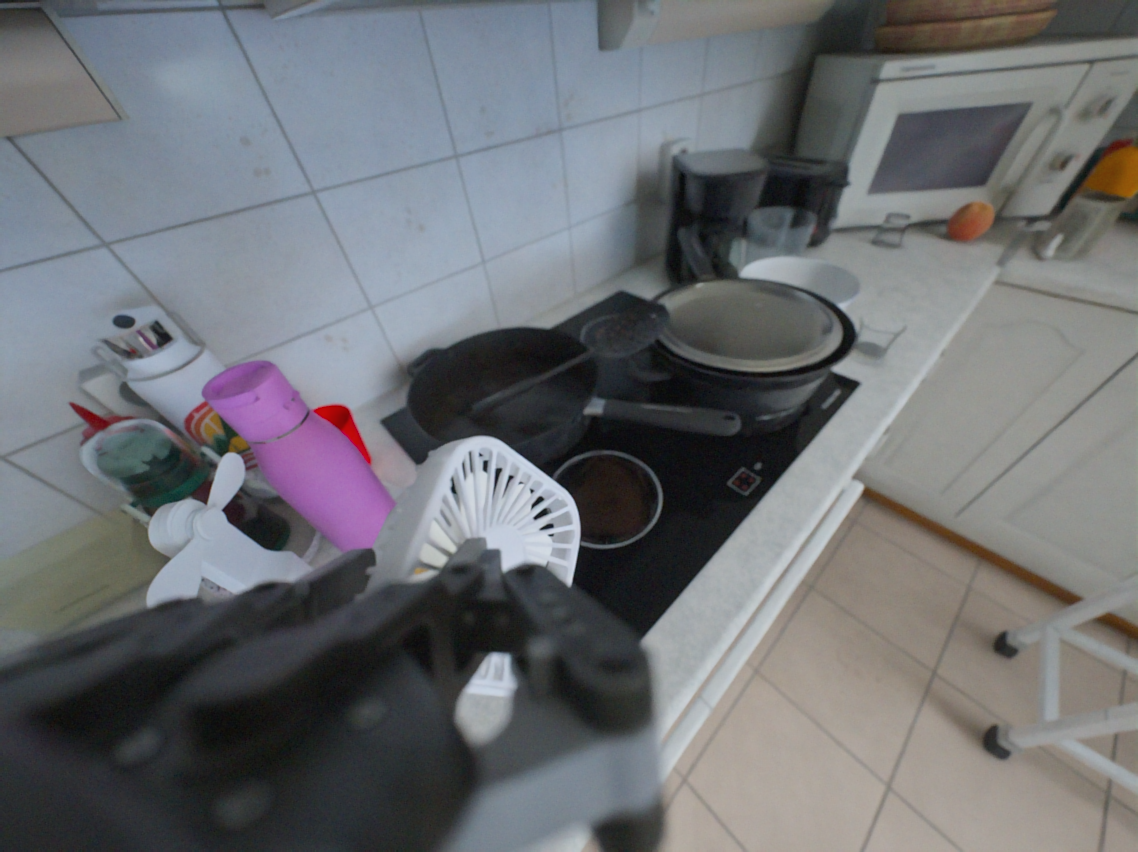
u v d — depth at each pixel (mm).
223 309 485
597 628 68
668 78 774
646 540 452
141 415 453
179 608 80
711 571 425
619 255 923
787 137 1173
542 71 606
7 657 74
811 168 892
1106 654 921
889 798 919
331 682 55
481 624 98
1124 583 828
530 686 62
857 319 742
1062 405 910
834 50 1121
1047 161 898
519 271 754
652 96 769
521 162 653
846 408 581
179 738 50
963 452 1111
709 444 546
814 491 486
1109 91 810
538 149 662
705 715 492
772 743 1004
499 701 356
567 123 675
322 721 51
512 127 616
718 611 396
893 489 1399
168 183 407
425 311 664
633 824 52
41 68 292
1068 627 939
